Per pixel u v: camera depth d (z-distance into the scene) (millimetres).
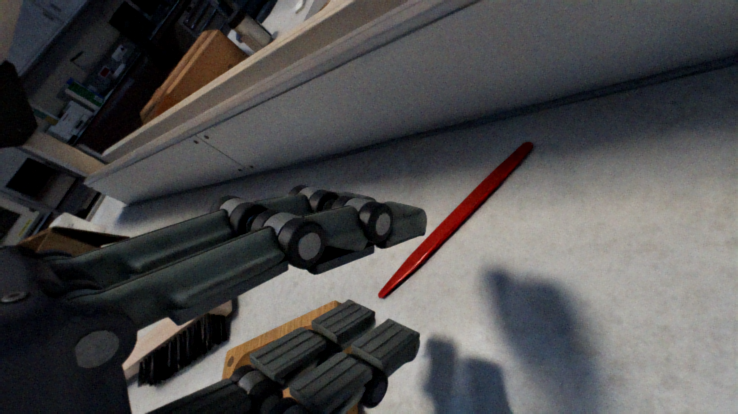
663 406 150
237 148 450
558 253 205
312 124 359
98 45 4192
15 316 64
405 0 294
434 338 226
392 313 255
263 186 478
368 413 229
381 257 287
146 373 400
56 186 3827
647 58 208
